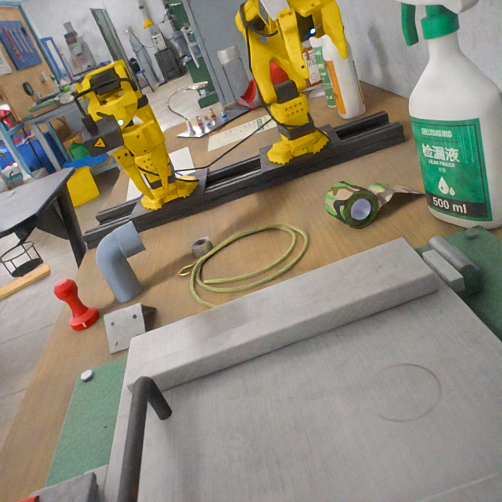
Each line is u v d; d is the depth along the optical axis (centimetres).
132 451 30.7
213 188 88.3
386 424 31.5
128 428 32.6
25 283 316.6
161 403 38.6
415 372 34.3
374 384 34.7
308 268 59.1
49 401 54.5
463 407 30.6
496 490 23.7
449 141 49.6
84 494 33.5
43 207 161.2
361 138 82.7
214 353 41.1
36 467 46.0
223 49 152.7
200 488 32.4
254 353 41.5
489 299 42.1
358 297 40.6
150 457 36.3
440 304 39.3
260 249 67.8
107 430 45.1
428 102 49.7
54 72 588.5
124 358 54.4
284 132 79.0
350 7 117.8
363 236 61.0
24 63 488.8
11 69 456.3
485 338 34.7
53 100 434.3
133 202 97.8
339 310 40.5
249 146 114.0
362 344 38.6
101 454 42.7
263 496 30.2
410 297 40.7
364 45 118.2
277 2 54.1
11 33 472.2
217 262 69.0
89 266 85.1
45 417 52.2
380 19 102.0
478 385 31.6
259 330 41.5
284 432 33.9
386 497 27.4
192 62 640.9
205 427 36.9
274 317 42.3
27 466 46.6
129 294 68.0
